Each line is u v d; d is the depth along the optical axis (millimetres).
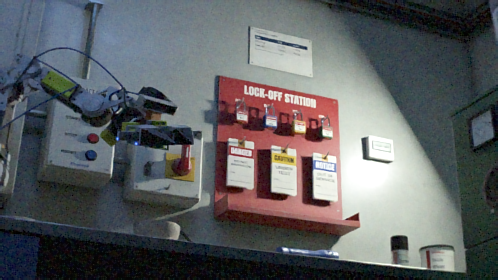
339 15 2615
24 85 1801
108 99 1694
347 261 1765
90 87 2006
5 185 1678
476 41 2781
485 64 2709
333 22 2591
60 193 1979
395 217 2368
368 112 2492
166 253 1621
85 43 2184
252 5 2481
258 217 2103
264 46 2428
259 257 1682
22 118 1879
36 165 1983
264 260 1683
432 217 2426
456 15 2827
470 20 2815
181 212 2094
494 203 1696
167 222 1663
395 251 2157
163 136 1559
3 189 1788
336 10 2610
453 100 2670
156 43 2279
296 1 2563
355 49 2580
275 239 2174
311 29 2539
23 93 1766
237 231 2137
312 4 2586
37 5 2021
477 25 2760
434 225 2416
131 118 1675
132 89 2185
